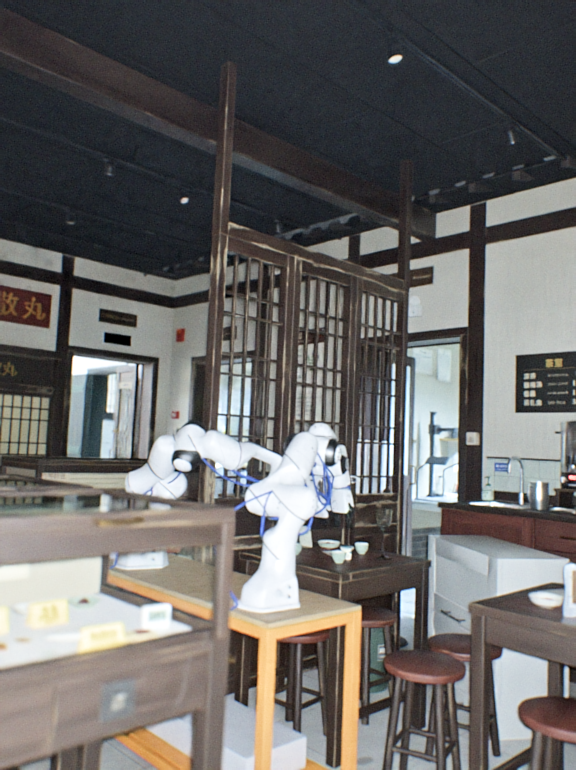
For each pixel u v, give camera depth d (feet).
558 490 13.054
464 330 16.045
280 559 7.142
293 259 11.402
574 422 12.970
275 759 7.040
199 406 23.916
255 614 6.702
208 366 10.197
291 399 11.247
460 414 15.911
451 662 8.062
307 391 19.589
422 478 21.420
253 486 7.442
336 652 8.481
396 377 13.541
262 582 7.006
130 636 4.490
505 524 12.855
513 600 7.415
